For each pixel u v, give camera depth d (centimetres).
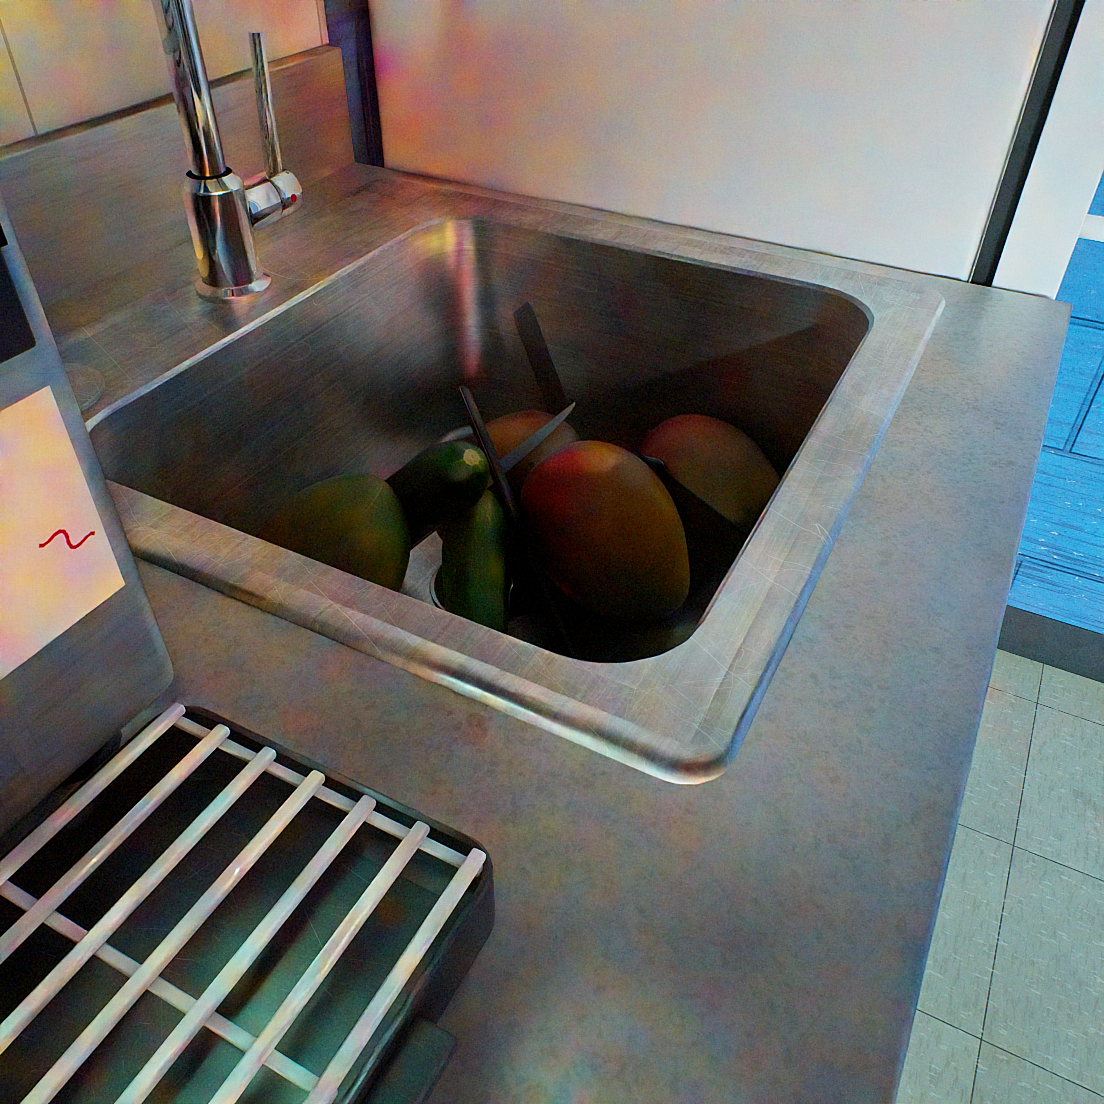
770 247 75.3
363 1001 28.9
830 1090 27.4
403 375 81.1
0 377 24.8
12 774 29.3
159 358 60.0
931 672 40.1
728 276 72.1
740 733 37.1
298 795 30.6
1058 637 159.1
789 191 75.7
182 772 31.2
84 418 54.5
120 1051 27.7
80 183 65.4
